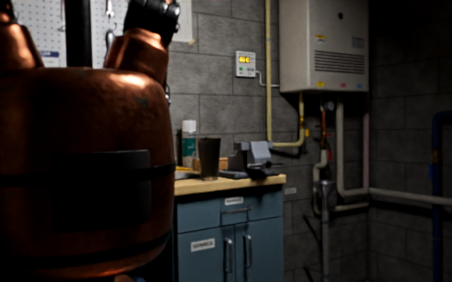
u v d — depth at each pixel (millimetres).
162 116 794
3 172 677
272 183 1535
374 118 2682
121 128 711
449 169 2293
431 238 2392
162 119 792
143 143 738
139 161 728
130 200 718
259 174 1527
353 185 2669
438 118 2248
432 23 2350
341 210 2545
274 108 2308
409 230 2504
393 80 2562
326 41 2181
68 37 818
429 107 2377
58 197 667
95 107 692
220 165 1725
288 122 2365
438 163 2260
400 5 2511
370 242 2739
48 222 671
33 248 677
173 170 823
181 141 2000
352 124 2655
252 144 1472
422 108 2412
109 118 701
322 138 2371
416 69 2436
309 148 2457
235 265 1477
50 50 1659
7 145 674
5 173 675
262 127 2265
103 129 694
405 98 2498
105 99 702
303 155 2432
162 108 799
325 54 2179
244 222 1501
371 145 2707
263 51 2260
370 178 2722
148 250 763
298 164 2412
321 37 2161
